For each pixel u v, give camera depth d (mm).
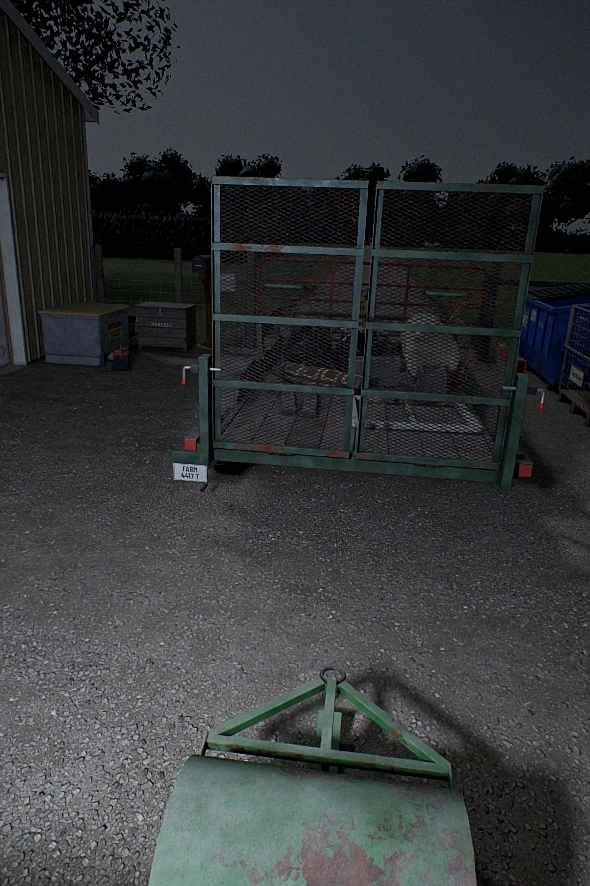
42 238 7452
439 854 1217
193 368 3147
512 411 3020
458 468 3222
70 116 7897
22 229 7010
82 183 8353
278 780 1373
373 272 2942
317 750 1685
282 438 3478
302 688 1900
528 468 3186
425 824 1270
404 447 3204
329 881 1186
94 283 8891
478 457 3298
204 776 1368
